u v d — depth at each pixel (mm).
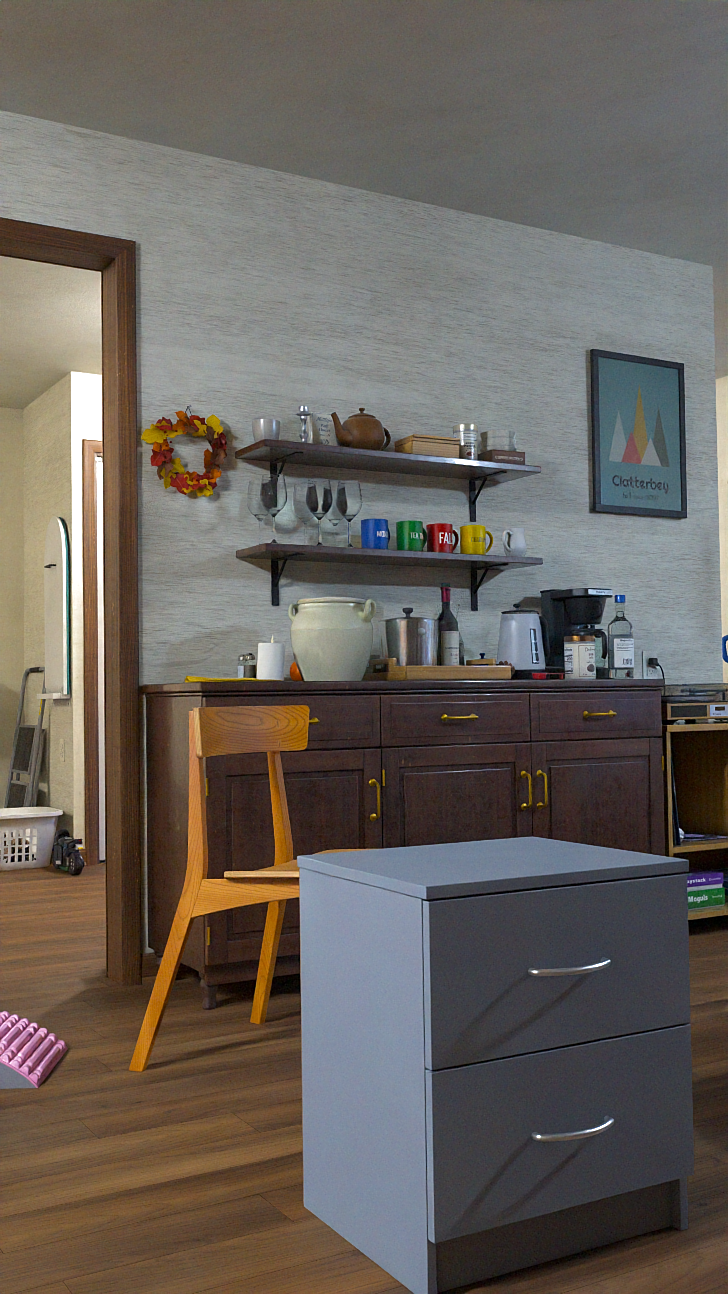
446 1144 1648
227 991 3427
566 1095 1746
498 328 4263
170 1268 1761
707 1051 2787
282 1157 2181
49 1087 2596
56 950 4027
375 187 3998
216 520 3714
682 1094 1849
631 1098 1802
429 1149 1645
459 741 3590
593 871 1785
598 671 4057
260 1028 3037
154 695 3504
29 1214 1954
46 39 3076
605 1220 1817
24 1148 2243
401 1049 1707
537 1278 1715
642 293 4599
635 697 3929
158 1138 2285
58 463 6350
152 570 3608
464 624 4146
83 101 3397
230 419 3749
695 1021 3043
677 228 4389
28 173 3471
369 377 3999
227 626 3718
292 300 3870
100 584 6234
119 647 3540
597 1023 1777
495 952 1698
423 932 1660
